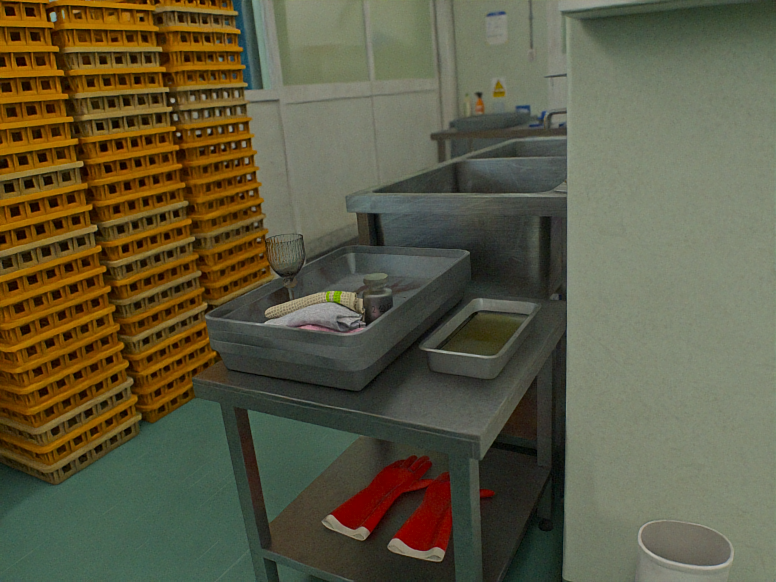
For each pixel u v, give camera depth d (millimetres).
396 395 1049
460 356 1077
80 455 2004
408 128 5704
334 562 1258
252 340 1117
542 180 2116
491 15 5899
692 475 1053
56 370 1927
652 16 866
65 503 1857
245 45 4342
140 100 2302
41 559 1616
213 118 2426
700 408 1011
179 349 2392
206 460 2035
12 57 1707
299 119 4263
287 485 1865
